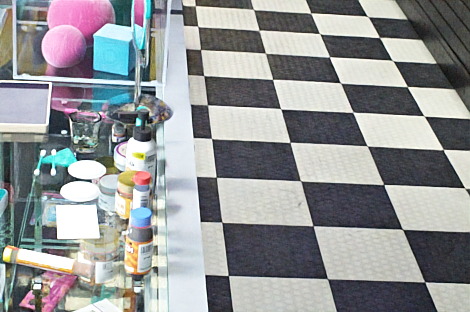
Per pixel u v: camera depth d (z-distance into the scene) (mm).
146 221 1221
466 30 4273
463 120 4099
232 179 3473
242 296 2858
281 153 3685
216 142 3717
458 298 2947
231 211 3278
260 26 4886
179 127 1649
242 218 3244
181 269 1281
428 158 3757
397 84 4381
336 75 4410
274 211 3303
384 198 3450
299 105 4085
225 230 3169
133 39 1688
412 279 3015
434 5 4795
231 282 2915
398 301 2906
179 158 1552
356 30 4960
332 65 4512
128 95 1716
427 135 3939
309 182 3504
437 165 3712
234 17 4969
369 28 5003
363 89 4296
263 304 2833
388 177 3591
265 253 3071
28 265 1249
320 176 3551
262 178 3499
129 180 1363
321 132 3876
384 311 2855
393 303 2894
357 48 4735
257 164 3590
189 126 1656
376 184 3536
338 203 3389
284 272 2987
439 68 4599
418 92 4321
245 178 3488
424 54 4744
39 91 1719
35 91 1718
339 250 3124
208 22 4870
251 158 3627
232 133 3797
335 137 3847
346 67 4506
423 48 4816
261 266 3004
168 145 1588
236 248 3081
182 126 1654
